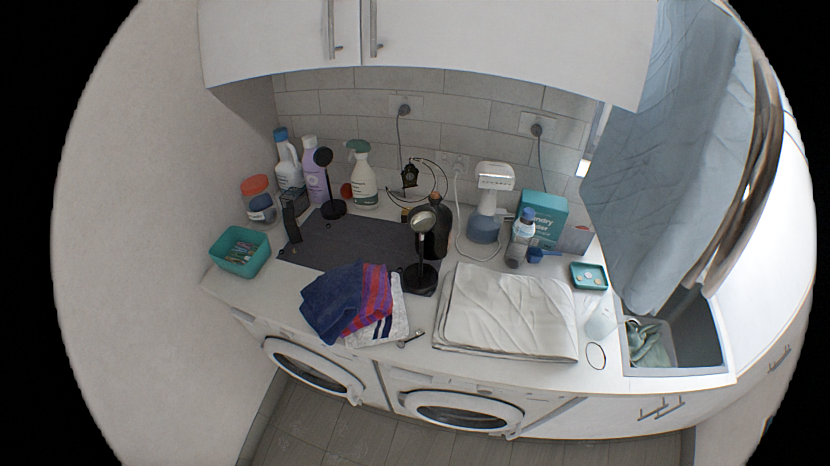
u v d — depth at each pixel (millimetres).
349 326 661
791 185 287
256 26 443
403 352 659
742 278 616
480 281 759
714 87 244
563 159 867
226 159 781
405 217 975
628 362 623
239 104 756
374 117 923
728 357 564
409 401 902
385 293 705
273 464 1000
